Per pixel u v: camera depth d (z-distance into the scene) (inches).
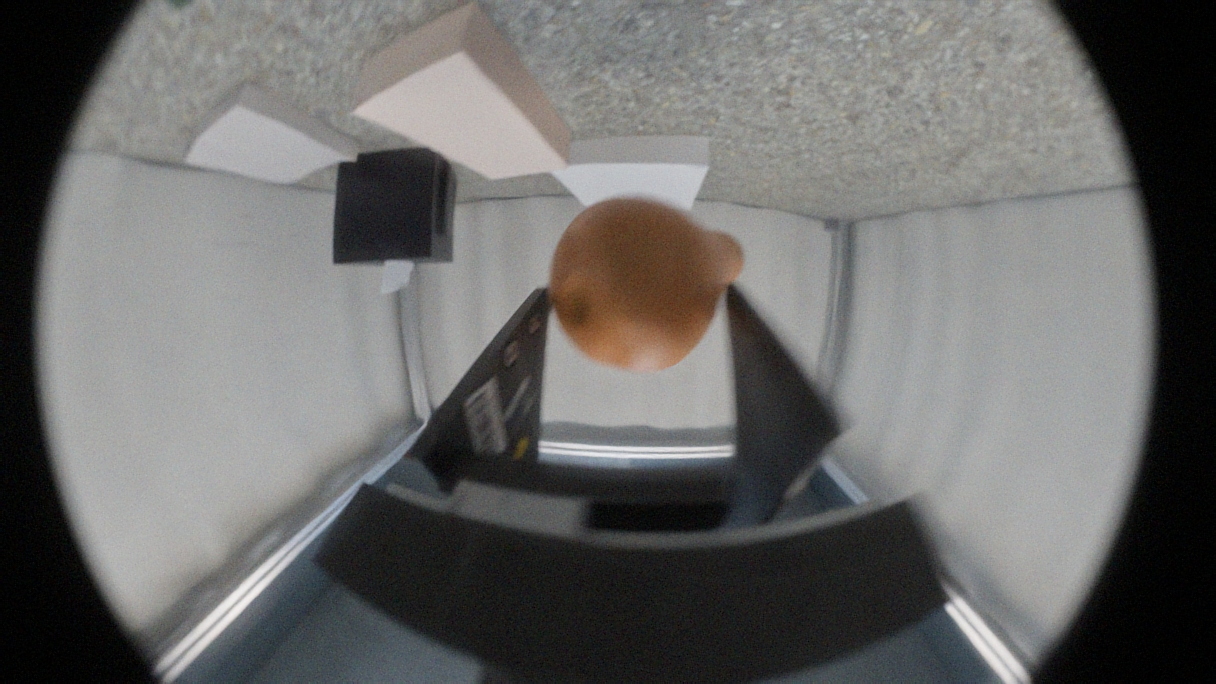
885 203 11.54
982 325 6.34
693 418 24.11
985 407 5.49
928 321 10.61
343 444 15.25
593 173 12.82
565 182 14.43
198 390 4.78
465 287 23.56
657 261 2.85
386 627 24.49
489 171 10.83
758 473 2.45
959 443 6.89
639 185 14.18
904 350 12.64
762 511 2.19
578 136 11.15
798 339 22.27
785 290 21.20
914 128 4.35
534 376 3.67
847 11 2.04
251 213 7.38
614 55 5.69
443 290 23.15
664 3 3.57
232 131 2.85
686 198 15.55
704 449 22.85
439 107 5.44
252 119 3.03
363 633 21.08
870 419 15.50
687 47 5.01
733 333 3.57
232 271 6.80
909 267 11.99
